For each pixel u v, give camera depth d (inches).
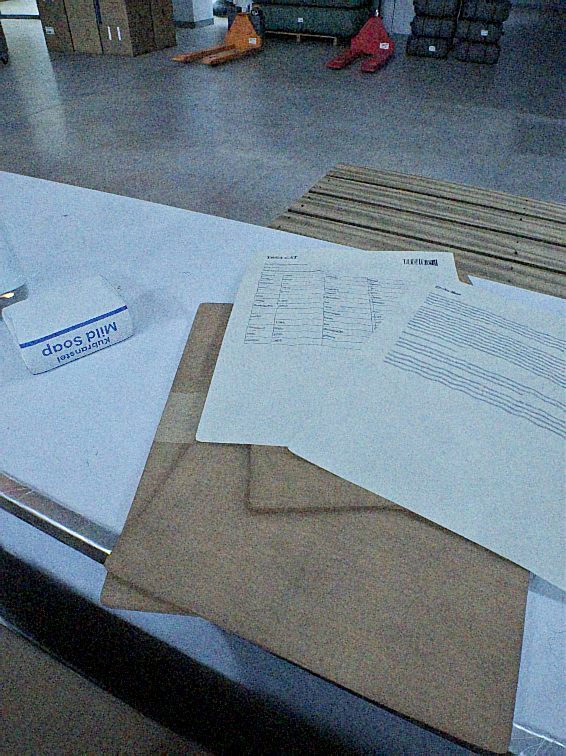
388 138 142.95
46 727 13.13
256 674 13.83
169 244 21.23
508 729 8.21
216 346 15.93
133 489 12.10
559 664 9.20
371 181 58.16
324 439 12.61
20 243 21.31
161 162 126.32
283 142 138.68
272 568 10.30
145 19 235.32
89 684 13.99
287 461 12.14
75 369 15.30
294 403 13.59
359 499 11.33
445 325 16.48
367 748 14.06
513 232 49.09
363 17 260.55
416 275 19.22
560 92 196.13
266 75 204.45
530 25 368.82
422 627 9.47
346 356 15.09
